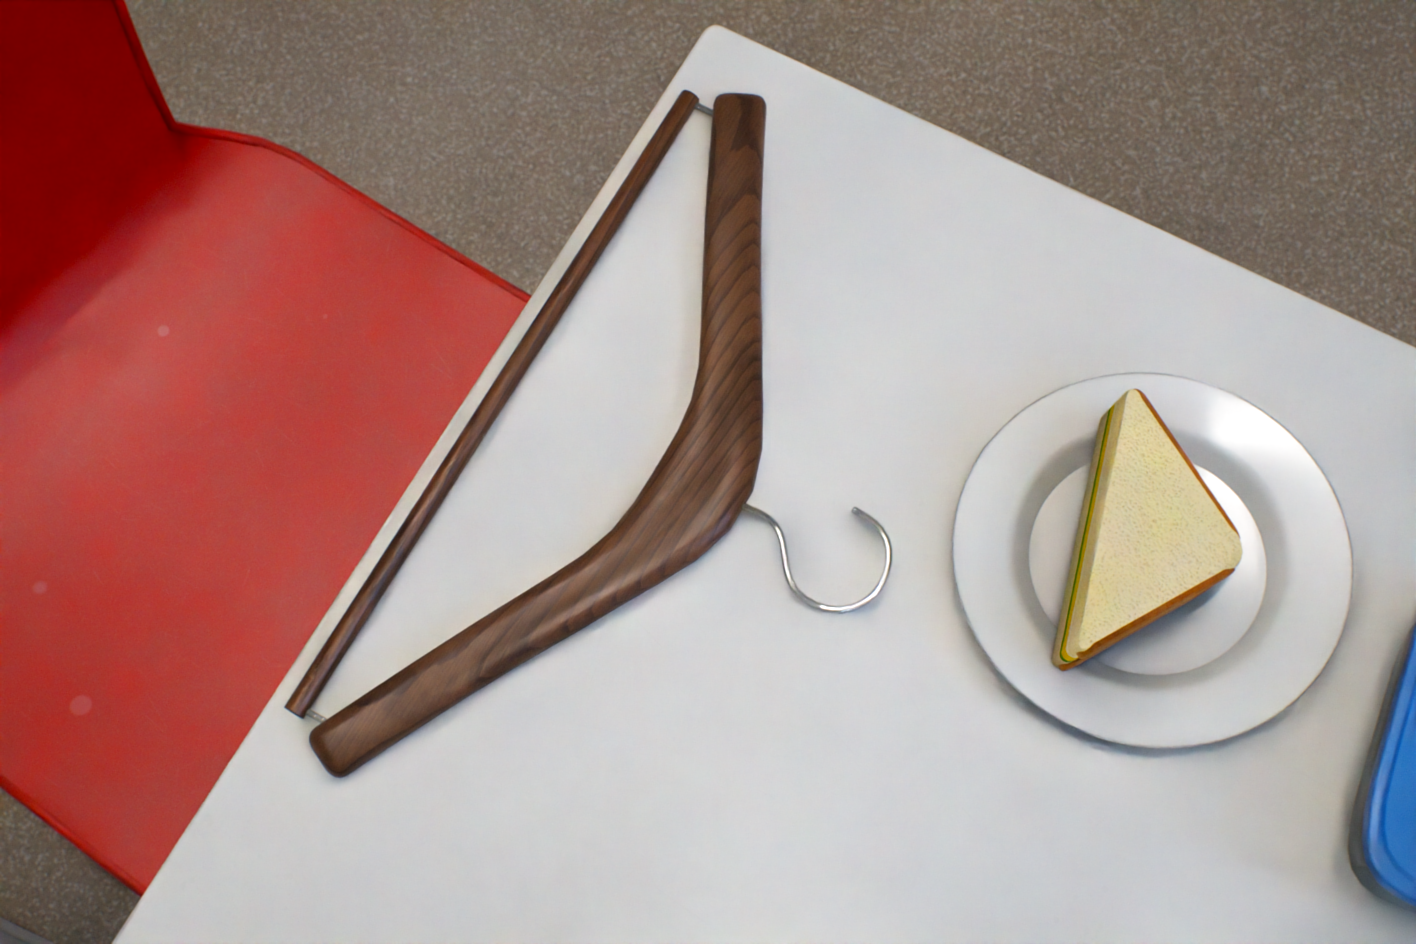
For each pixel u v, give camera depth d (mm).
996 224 1087
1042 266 1078
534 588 1010
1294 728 988
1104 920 959
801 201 1095
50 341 1369
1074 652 953
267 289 1387
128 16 1290
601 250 1078
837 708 997
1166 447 980
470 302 1363
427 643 1014
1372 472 1033
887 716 995
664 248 1087
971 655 1005
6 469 1348
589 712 1000
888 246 1084
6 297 1349
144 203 1383
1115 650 999
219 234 1395
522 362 1053
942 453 1042
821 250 1084
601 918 965
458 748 995
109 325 1381
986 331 1066
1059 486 1029
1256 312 1066
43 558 1328
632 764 990
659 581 1013
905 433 1047
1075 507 1025
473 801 986
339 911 969
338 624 1008
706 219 1080
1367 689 994
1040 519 1023
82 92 1311
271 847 980
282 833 982
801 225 1090
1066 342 1062
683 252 1086
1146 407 986
